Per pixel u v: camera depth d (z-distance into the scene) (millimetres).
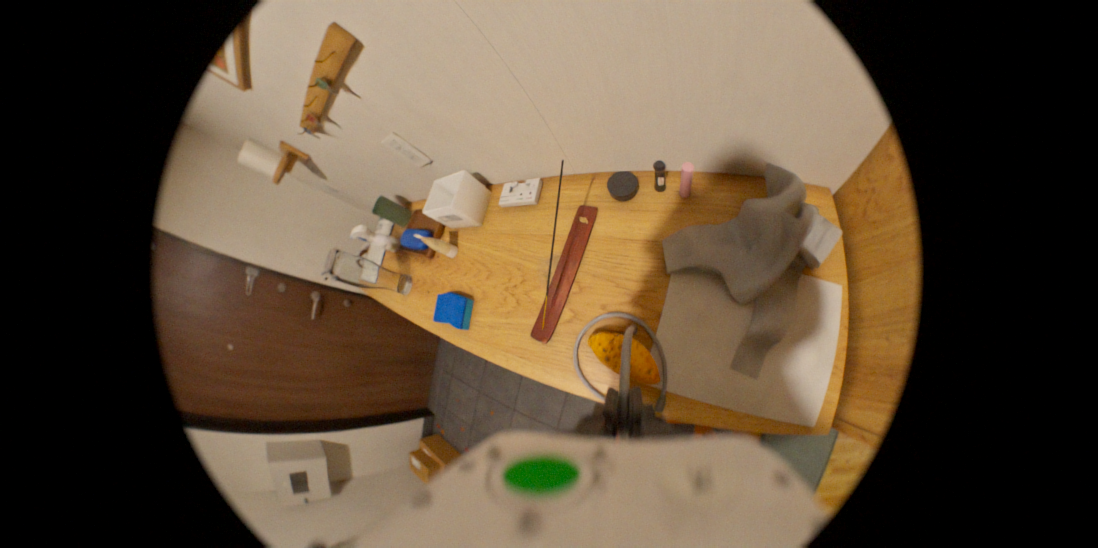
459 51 194
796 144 156
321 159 487
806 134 133
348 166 529
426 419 1449
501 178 505
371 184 651
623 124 272
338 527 435
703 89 170
